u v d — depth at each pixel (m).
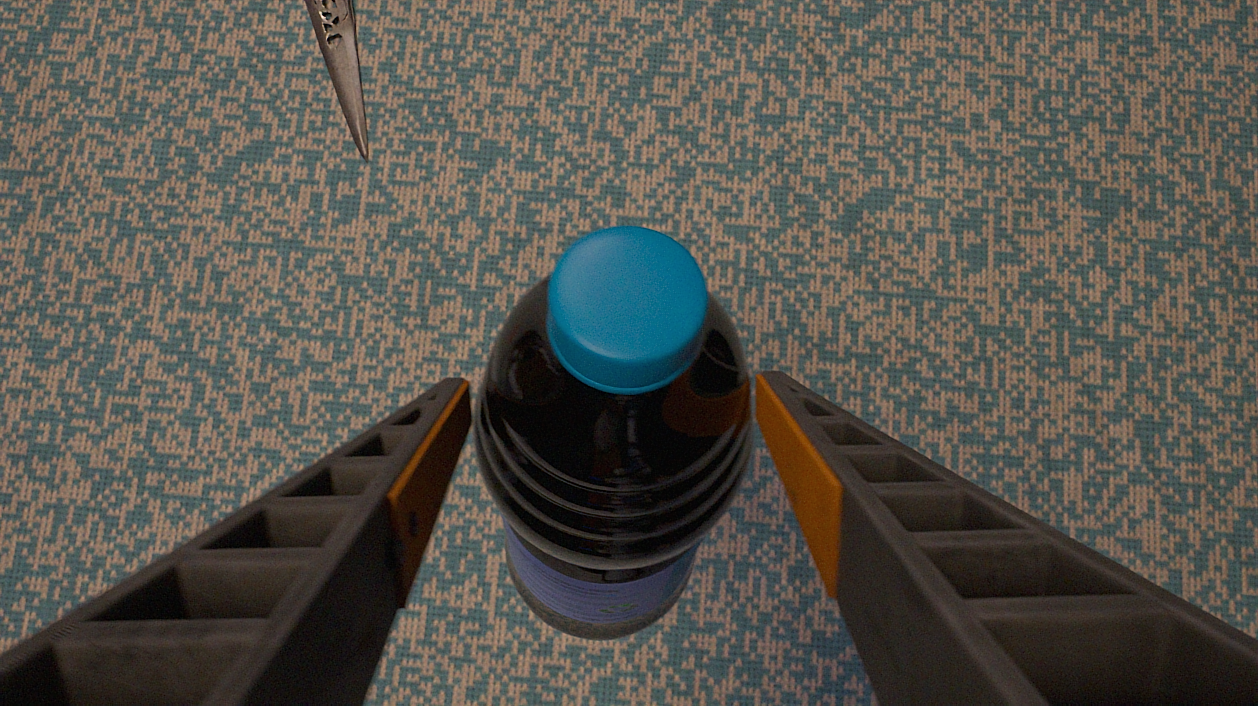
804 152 0.504
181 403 0.480
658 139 0.505
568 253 0.130
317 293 0.490
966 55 0.513
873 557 0.093
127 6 0.518
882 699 0.091
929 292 0.491
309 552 0.088
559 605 0.226
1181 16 0.518
